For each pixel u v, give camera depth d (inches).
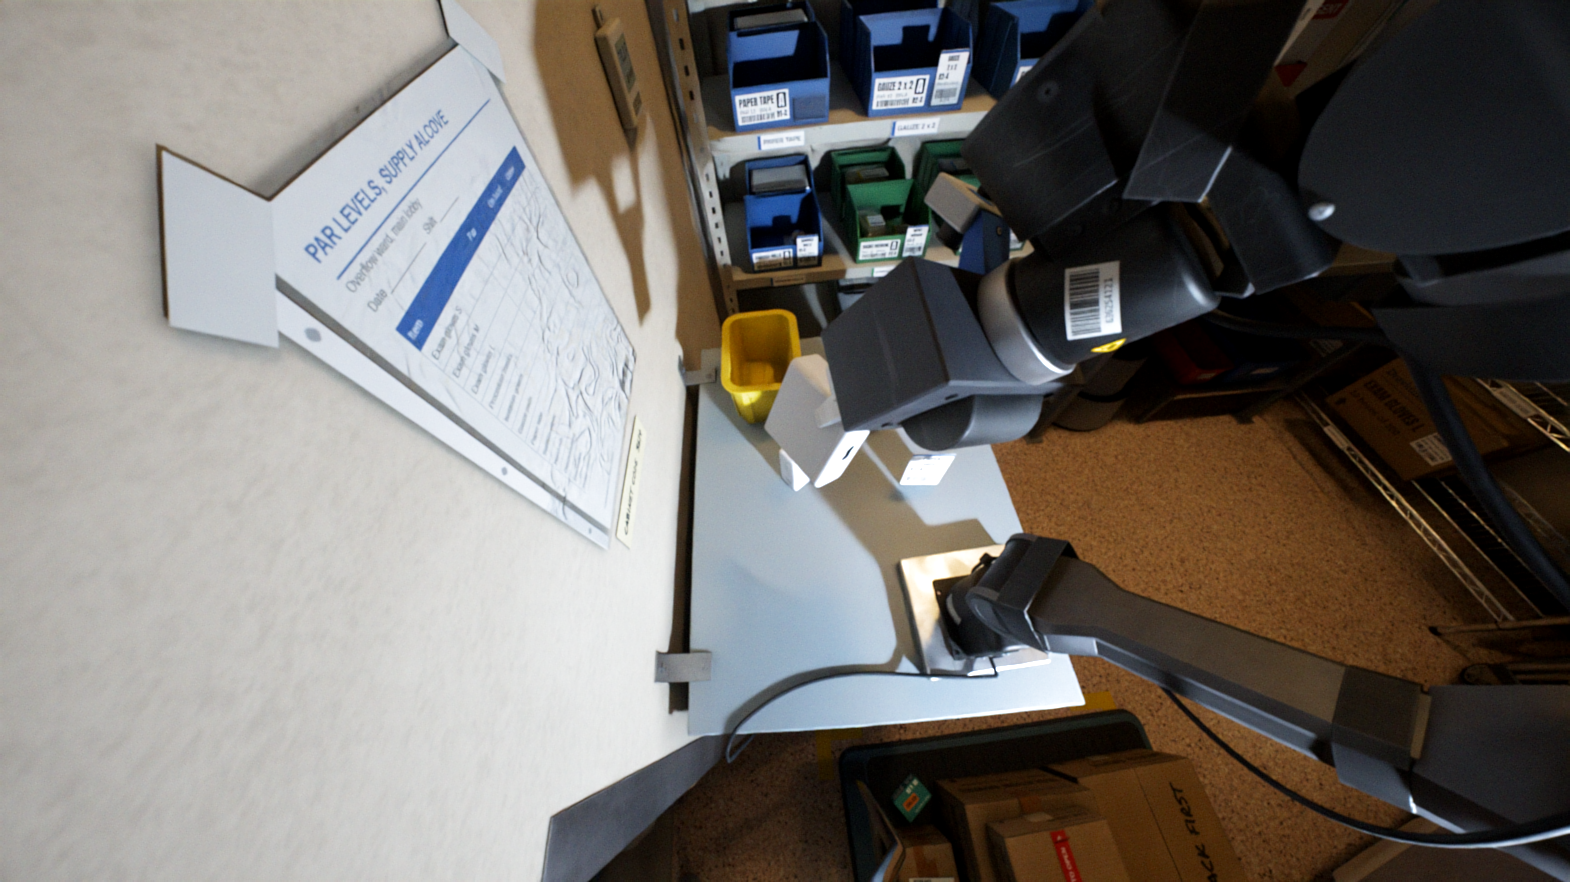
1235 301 65.26
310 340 5.05
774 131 30.83
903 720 16.76
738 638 19.11
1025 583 12.67
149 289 3.67
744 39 31.42
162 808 3.43
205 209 4.03
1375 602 51.73
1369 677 7.30
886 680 17.62
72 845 2.93
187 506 3.85
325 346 5.24
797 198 43.42
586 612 12.04
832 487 22.78
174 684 3.62
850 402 8.15
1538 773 5.36
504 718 8.12
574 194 13.35
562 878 9.12
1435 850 33.66
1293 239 4.02
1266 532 58.18
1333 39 39.02
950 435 7.65
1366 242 3.43
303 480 4.96
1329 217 3.50
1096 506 63.03
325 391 5.31
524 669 8.94
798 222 45.88
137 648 3.41
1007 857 28.45
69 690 3.02
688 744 20.40
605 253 15.74
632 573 15.91
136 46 3.62
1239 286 4.82
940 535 20.81
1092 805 31.79
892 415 7.62
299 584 4.80
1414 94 2.81
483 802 7.26
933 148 46.83
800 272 42.69
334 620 5.16
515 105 10.18
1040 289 6.12
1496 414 45.96
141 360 3.60
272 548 4.55
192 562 3.85
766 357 27.80
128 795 3.25
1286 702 7.73
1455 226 3.02
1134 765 35.59
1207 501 61.61
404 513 6.40
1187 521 60.31
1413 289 3.71
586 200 14.26
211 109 4.19
